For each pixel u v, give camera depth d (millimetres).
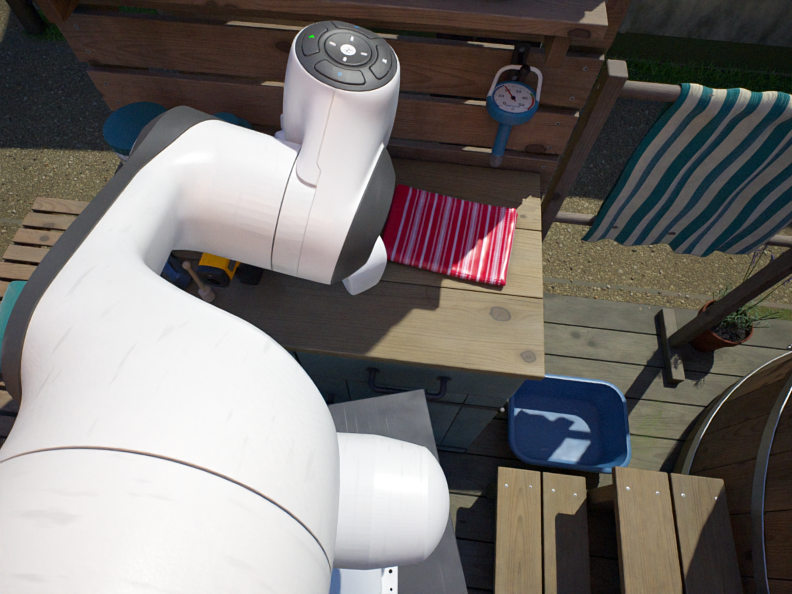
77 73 2377
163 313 169
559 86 781
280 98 874
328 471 155
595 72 751
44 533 99
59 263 197
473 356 775
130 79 876
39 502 105
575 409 1623
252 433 135
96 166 2101
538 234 886
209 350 155
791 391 1173
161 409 129
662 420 1612
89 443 118
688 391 1659
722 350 1730
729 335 1607
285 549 123
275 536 122
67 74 2373
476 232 873
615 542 1440
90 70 871
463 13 565
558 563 1229
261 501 124
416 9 568
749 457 1164
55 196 2022
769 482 1062
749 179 944
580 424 1600
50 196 2022
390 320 803
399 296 824
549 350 1723
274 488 129
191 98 899
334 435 173
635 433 1591
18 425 138
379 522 361
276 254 329
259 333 175
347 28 322
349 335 789
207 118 325
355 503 363
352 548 363
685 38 2330
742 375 1688
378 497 365
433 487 381
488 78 784
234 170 309
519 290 832
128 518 105
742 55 2370
